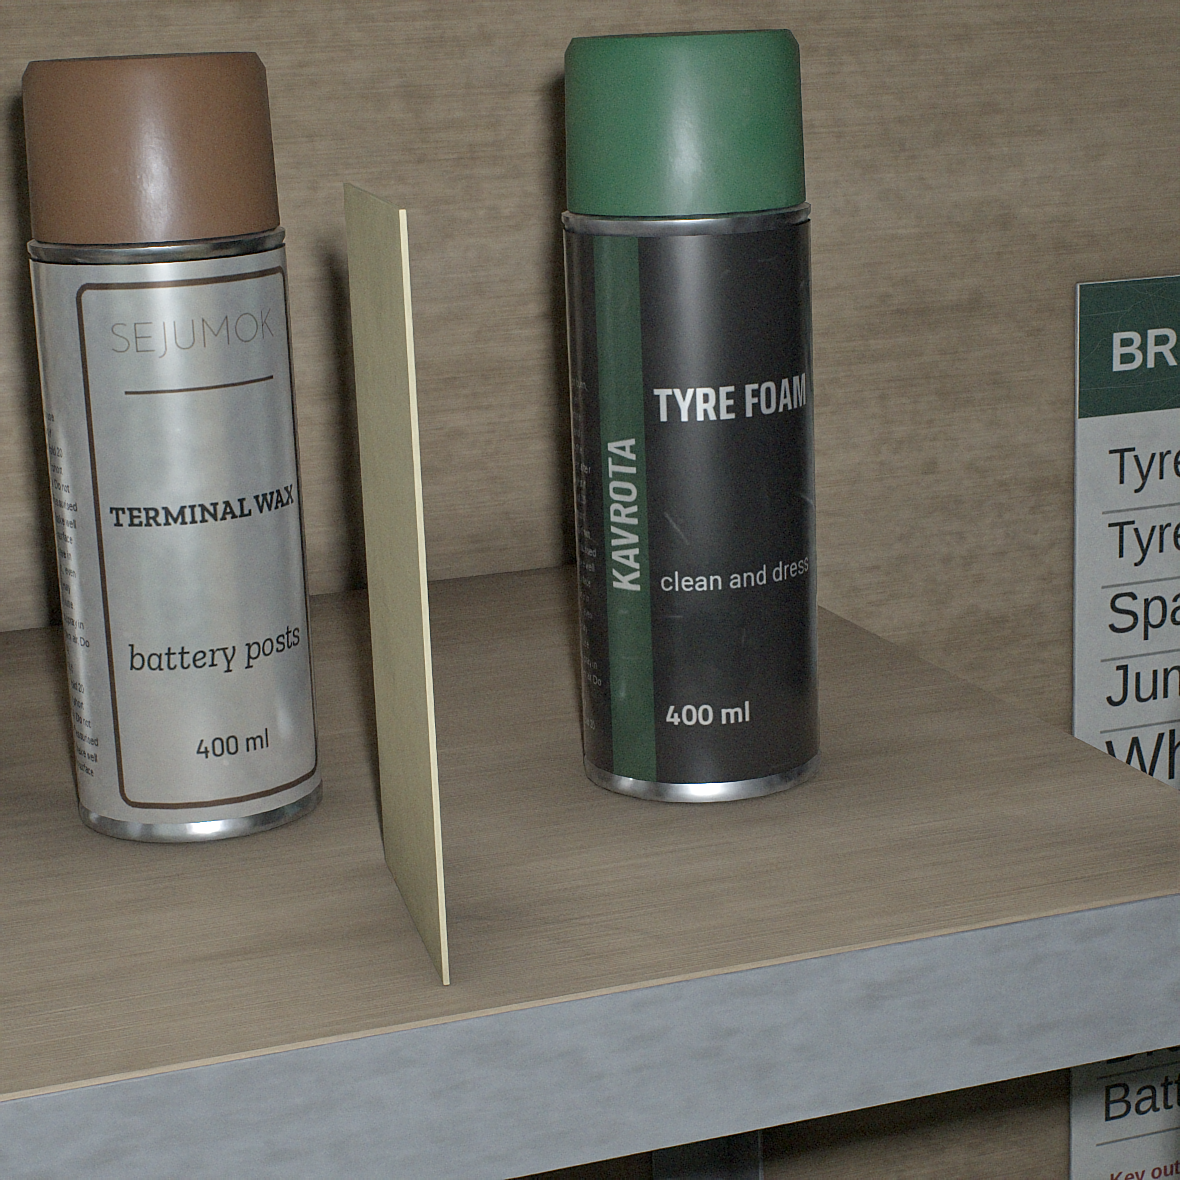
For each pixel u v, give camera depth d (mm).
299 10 871
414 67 889
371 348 565
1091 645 1032
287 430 643
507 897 599
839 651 806
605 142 628
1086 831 628
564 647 824
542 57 904
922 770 682
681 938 569
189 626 632
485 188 907
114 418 620
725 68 619
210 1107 515
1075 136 983
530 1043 537
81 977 560
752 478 643
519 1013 535
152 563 627
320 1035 523
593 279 639
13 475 871
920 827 636
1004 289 987
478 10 892
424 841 555
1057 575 1023
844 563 989
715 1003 550
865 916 578
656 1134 552
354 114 885
